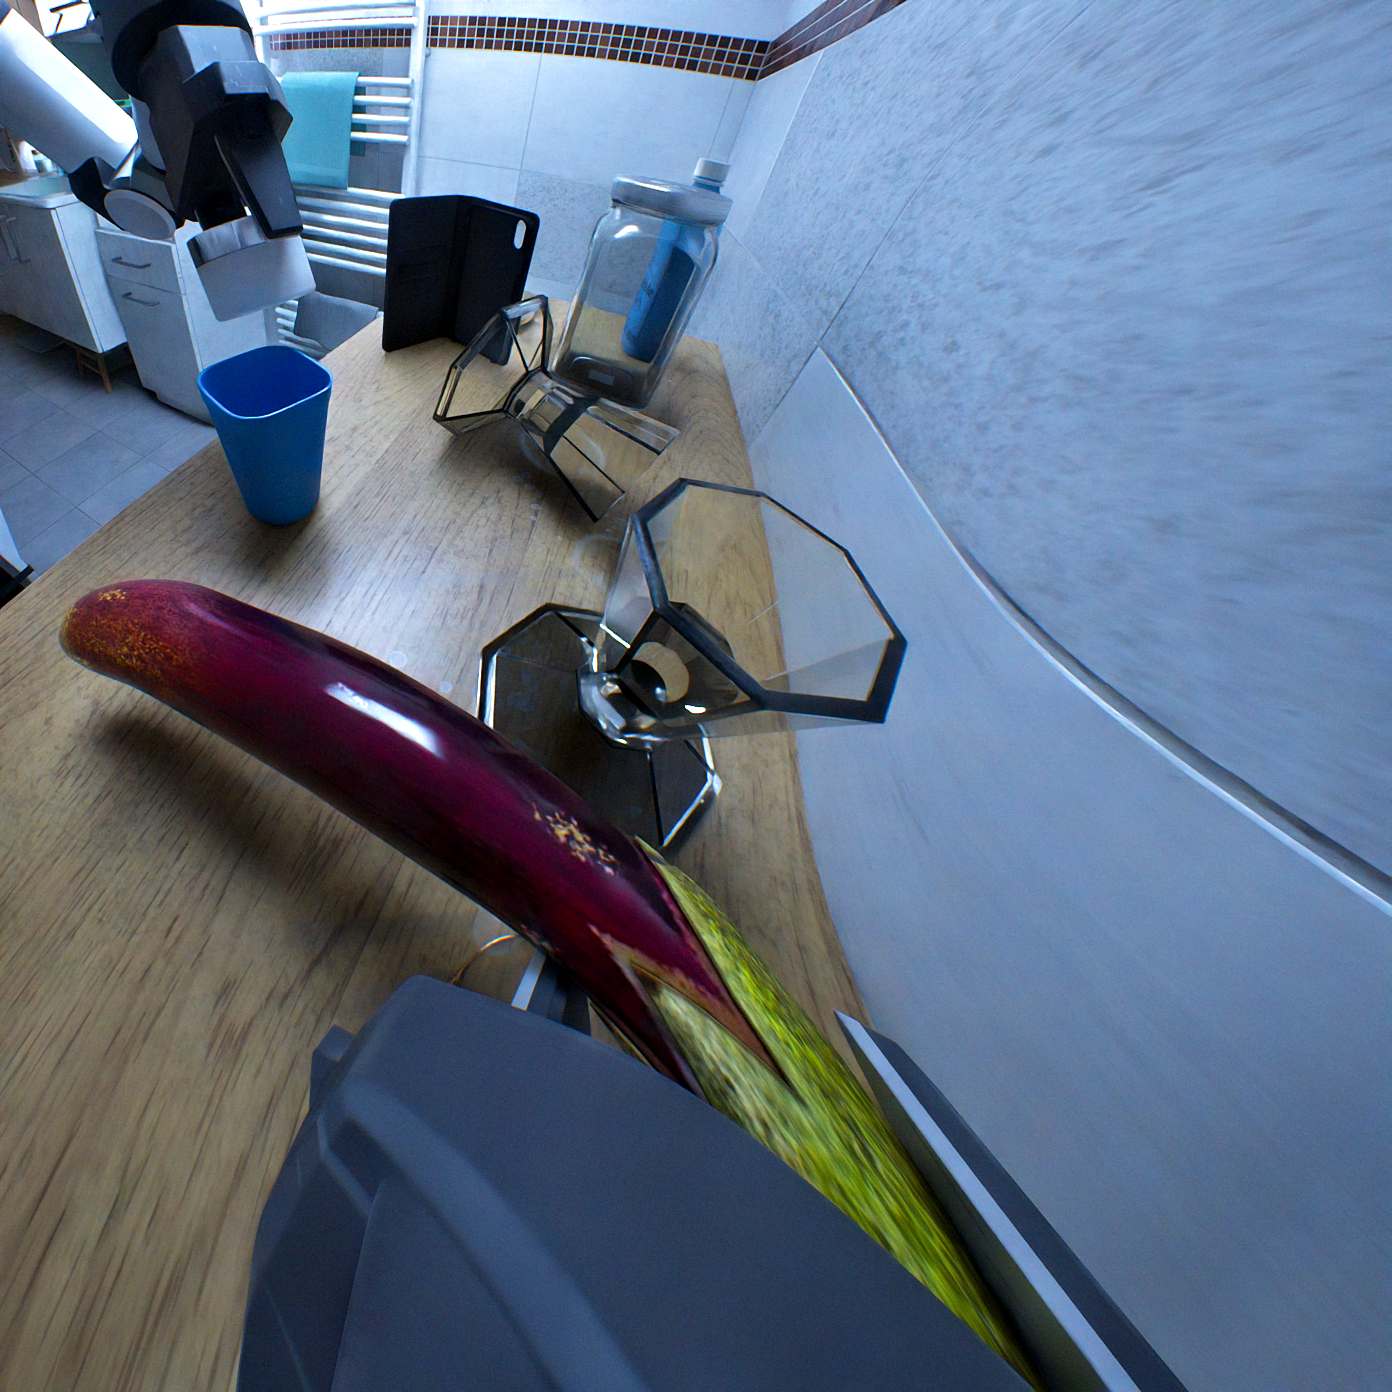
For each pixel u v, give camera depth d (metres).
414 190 1.139
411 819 0.088
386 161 1.129
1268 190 0.114
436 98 0.981
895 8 0.301
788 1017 0.064
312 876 0.143
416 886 0.142
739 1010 0.062
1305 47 0.123
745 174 0.622
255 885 0.139
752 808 0.157
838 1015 0.069
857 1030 0.067
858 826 0.134
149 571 0.244
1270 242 0.109
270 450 0.221
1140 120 0.139
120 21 0.189
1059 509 0.116
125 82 0.225
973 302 0.164
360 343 0.475
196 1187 0.093
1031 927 0.099
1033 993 0.098
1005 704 0.112
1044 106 0.167
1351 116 0.112
